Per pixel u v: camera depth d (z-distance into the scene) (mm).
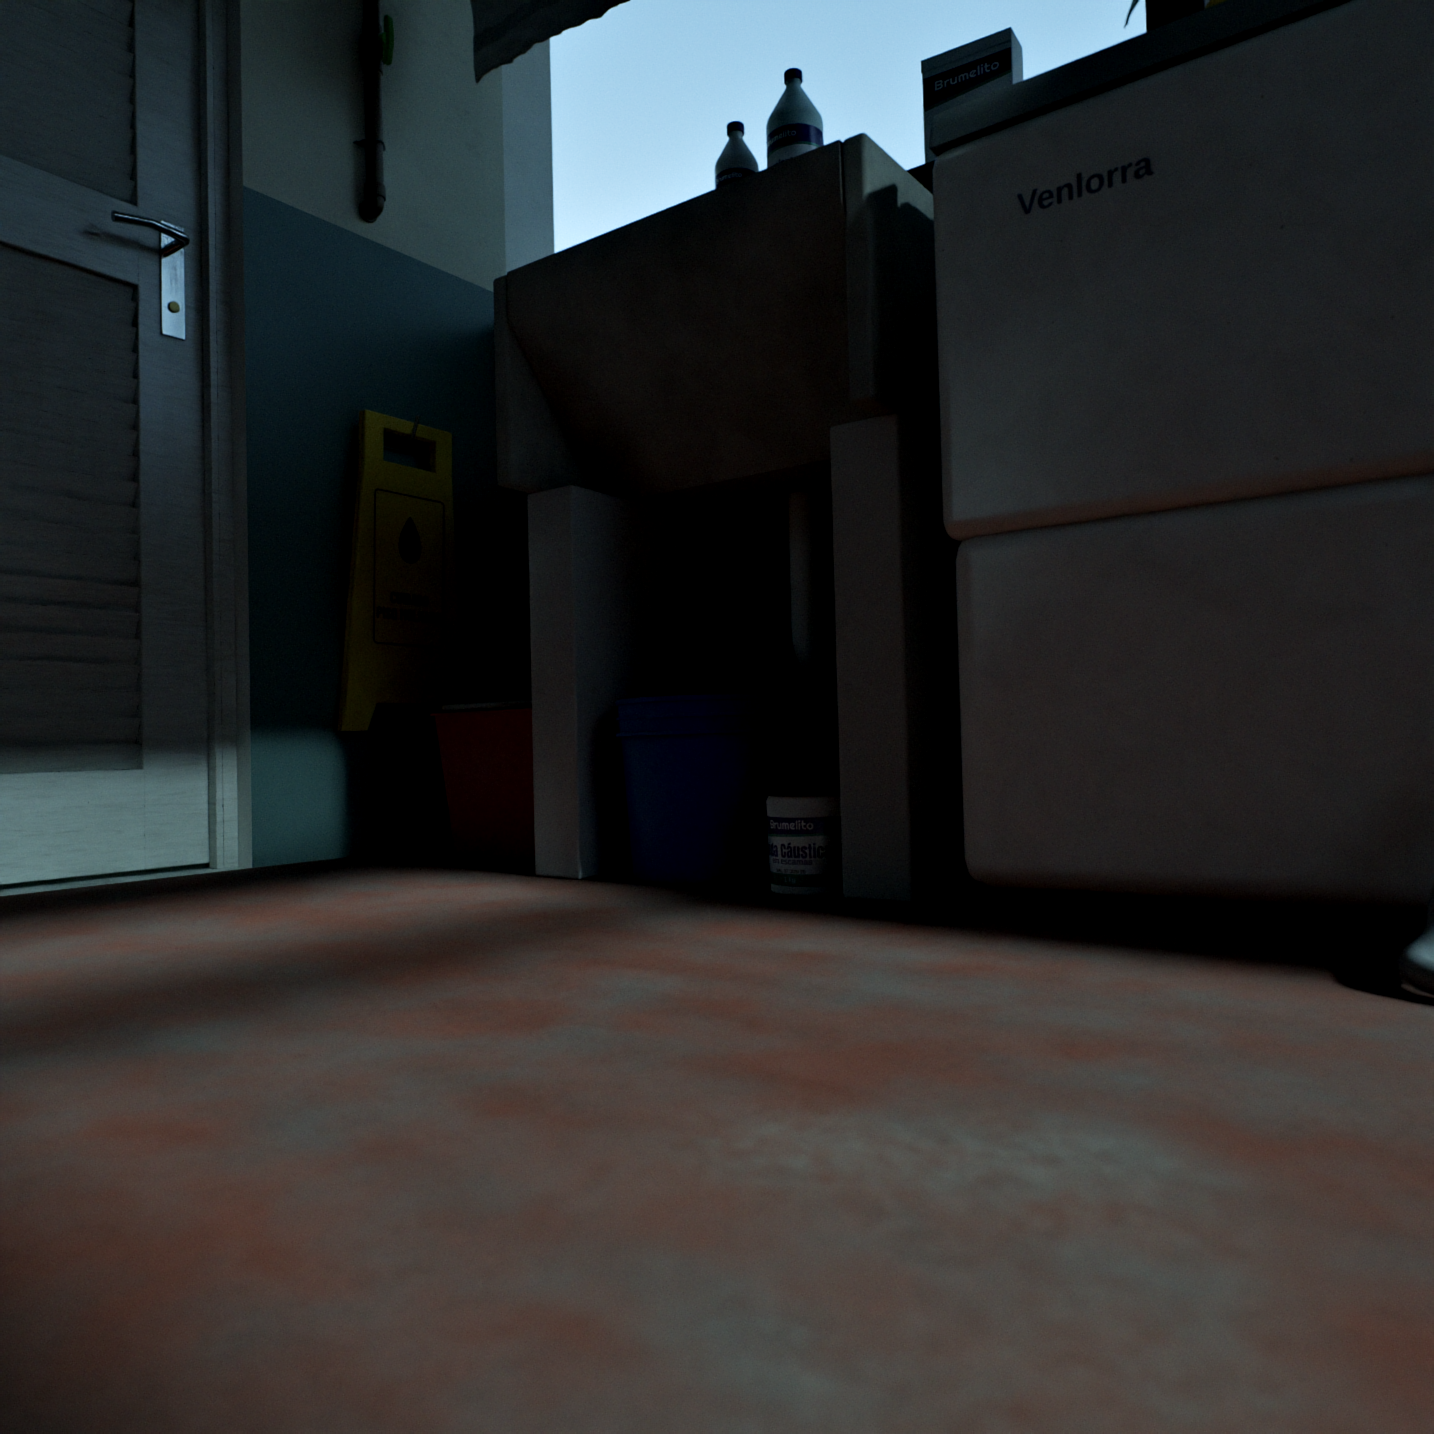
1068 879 1052
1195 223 978
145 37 1780
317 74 1963
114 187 1743
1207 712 975
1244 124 955
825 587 1851
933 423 1320
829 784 1312
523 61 2387
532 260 2388
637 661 1648
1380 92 894
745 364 1408
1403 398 883
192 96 1841
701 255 1337
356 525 1959
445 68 2207
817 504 1716
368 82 2017
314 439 1932
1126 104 1015
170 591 1780
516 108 2365
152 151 1782
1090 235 1034
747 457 1501
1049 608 1061
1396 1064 595
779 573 1906
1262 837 948
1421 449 876
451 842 2148
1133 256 1010
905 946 973
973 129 1105
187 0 1840
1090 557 1038
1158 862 999
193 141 1839
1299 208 929
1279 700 941
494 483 2274
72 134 1688
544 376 1570
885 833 1246
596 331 1479
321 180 1962
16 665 1600
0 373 1593
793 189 1255
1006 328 1082
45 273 1663
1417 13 879
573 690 1538
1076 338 1041
